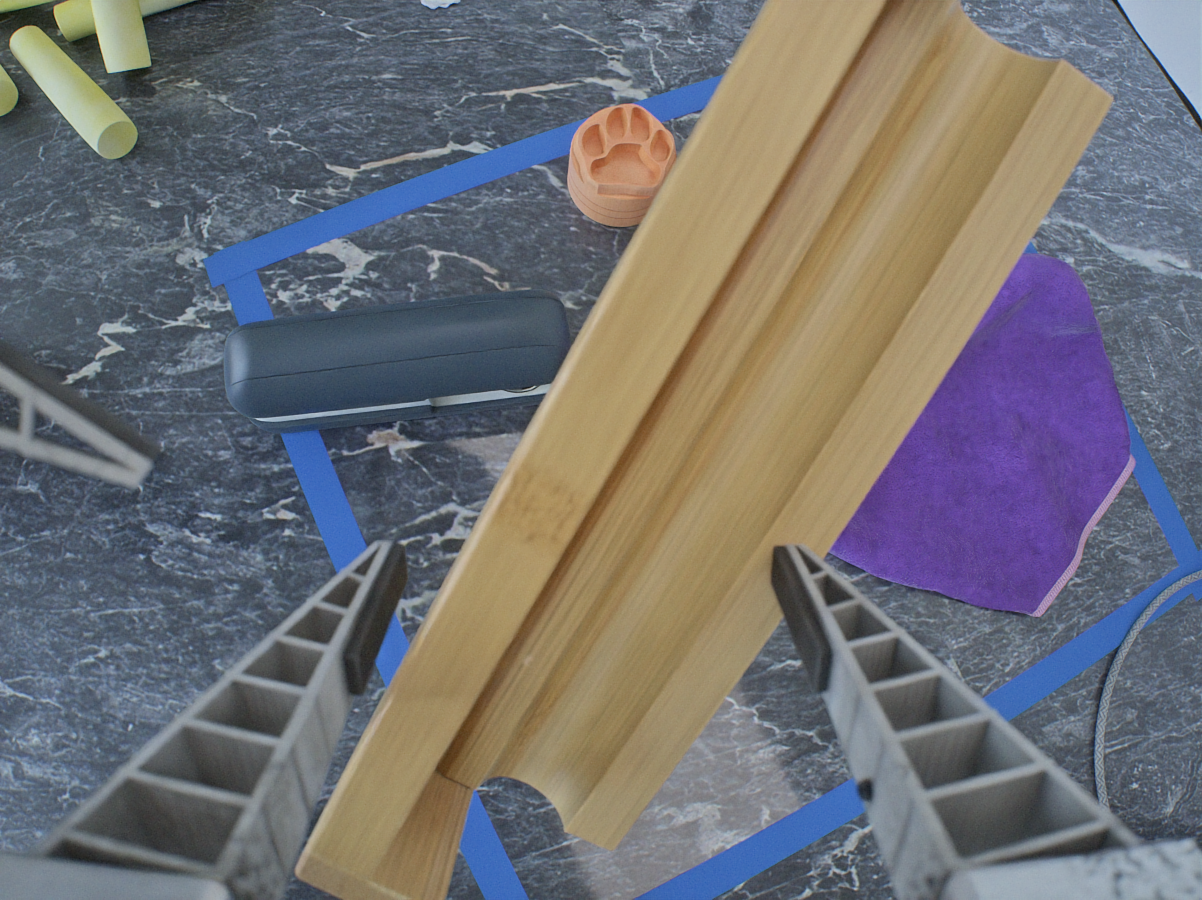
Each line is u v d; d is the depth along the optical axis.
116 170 0.378
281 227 0.381
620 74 0.423
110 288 0.363
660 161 0.374
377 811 0.112
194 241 0.374
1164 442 0.411
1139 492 0.402
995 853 0.069
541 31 0.424
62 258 0.364
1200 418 0.418
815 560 0.127
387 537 0.353
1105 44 0.477
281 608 0.340
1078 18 0.479
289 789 0.082
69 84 0.360
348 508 0.353
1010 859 0.069
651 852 0.334
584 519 0.133
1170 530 0.399
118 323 0.360
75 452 0.072
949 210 0.122
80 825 0.070
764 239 0.120
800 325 0.132
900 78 0.113
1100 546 0.392
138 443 0.076
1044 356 0.409
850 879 0.340
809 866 0.340
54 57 0.365
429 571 0.352
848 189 0.122
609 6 0.433
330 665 0.098
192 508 0.345
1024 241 0.119
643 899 0.329
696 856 0.336
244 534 0.345
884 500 0.379
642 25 0.433
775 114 0.086
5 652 0.320
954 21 0.116
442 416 0.368
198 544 0.342
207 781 0.089
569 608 0.137
